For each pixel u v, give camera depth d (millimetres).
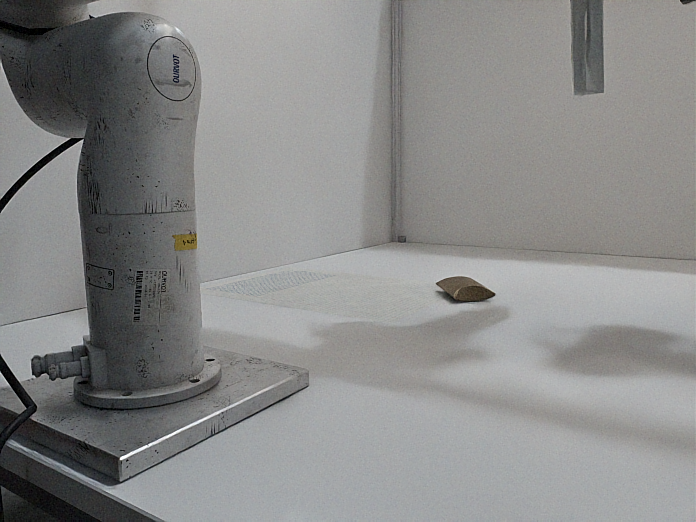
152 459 396
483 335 708
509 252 1435
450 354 636
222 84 1086
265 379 515
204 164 1063
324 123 1364
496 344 671
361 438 437
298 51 1264
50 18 488
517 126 1453
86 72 428
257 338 707
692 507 344
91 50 425
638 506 345
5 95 767
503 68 1454
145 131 438
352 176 1483
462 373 575
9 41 475
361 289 997
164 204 456
